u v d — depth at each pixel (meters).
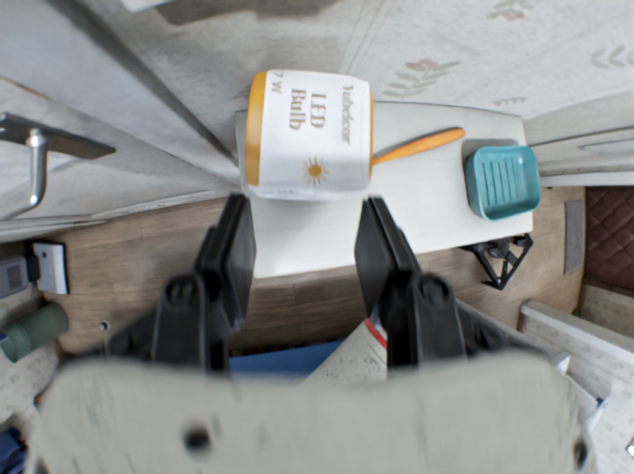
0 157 0.105
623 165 0.606
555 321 1.121
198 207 1.101
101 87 0.092
